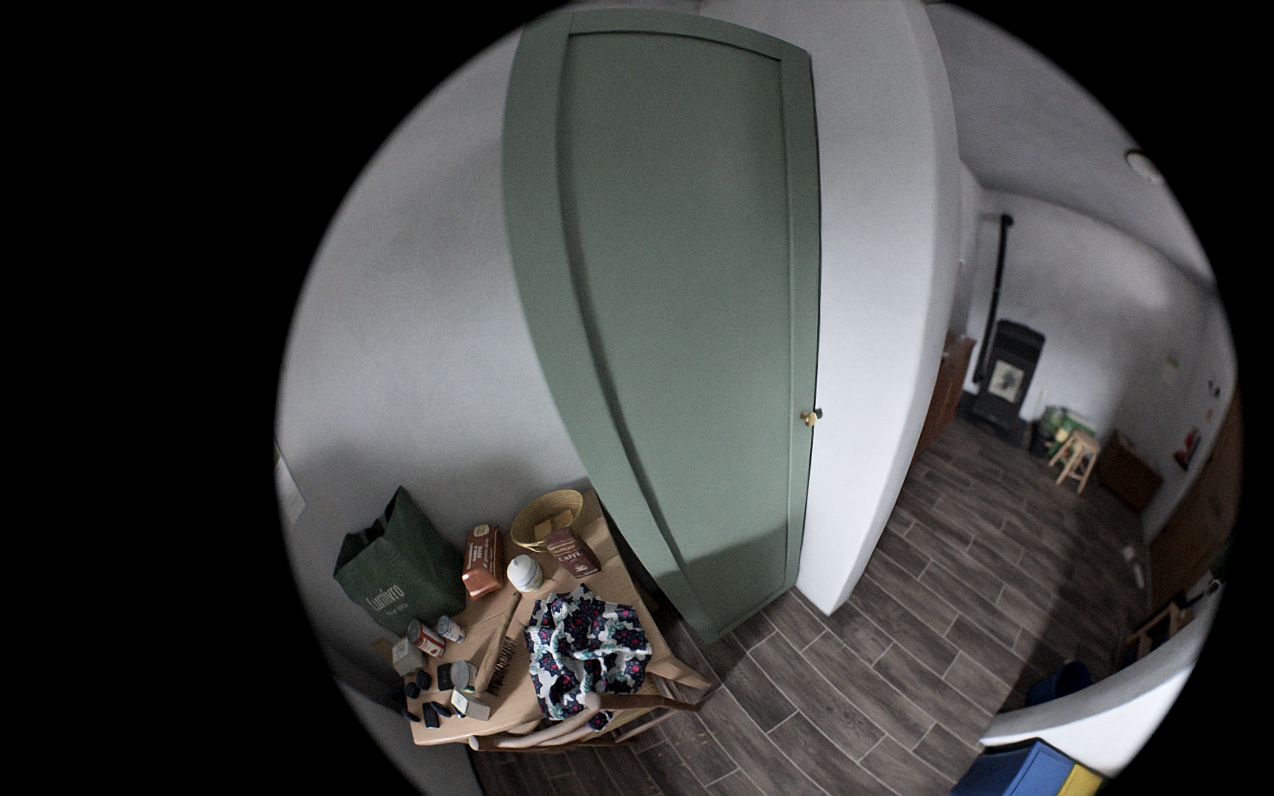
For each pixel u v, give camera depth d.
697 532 0.633
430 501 0.451
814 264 0.465
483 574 0.456
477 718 0.199
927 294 0.357
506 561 0.585
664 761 0.624
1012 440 2.099
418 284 0.248
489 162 0.207
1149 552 0.703
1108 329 1.160
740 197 0.325
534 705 0.303
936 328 0.416
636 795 0.464
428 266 0.247
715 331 0.428
